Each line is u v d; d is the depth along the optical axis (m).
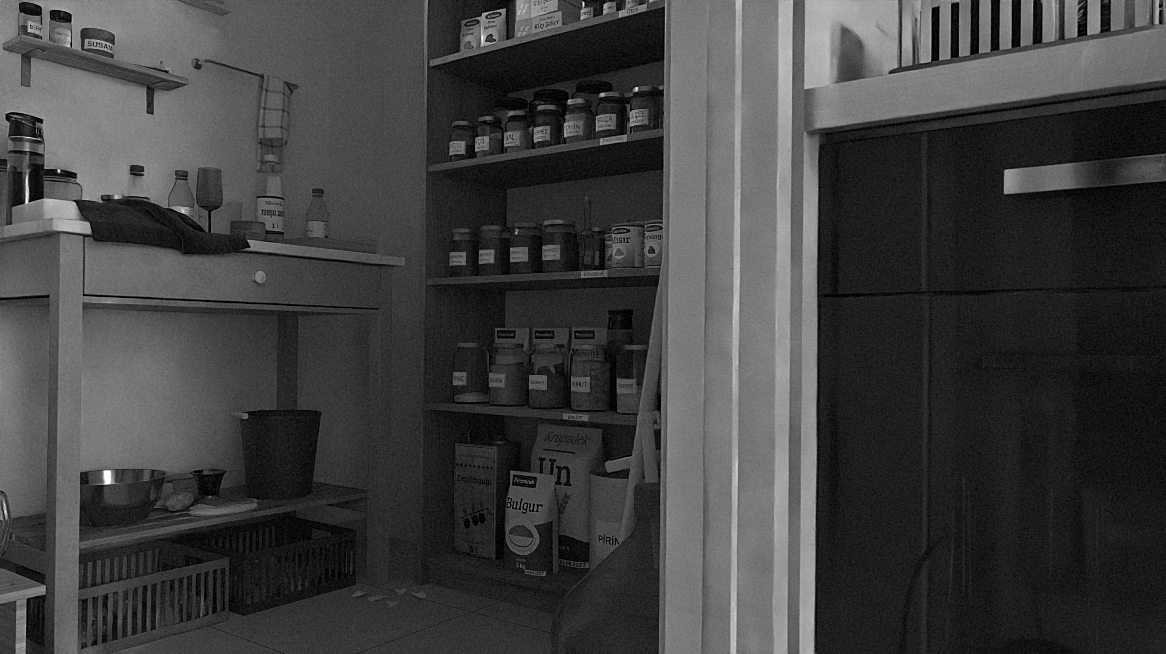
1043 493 0.683
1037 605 0.685
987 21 0.737
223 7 2.419
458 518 2.367
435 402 2.357
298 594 2.194
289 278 2.101
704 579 0.743
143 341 2.290
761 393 0.727
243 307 2.009
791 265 0.772
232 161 2.498
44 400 2.094
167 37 2.339
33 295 1.776
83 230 1.693
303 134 2.695
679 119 0.777
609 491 2.034
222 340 2.474
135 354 2.273
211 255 1.935
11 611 1.606
